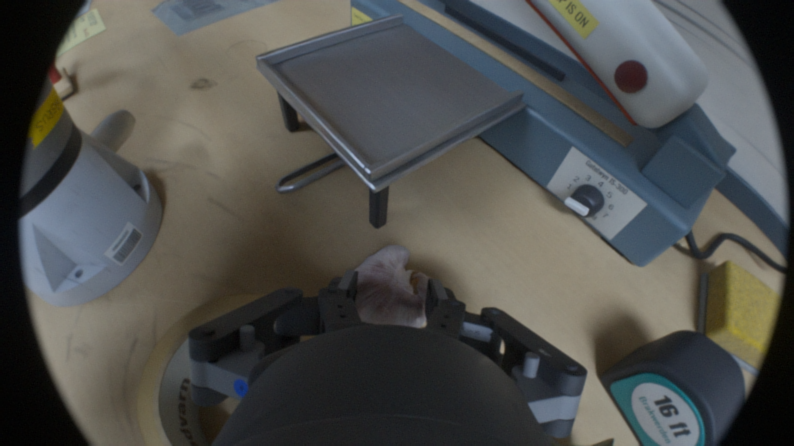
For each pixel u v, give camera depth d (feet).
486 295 0.805
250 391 0.208
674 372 0.521
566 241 0.917
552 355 0.382
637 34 0.627
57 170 0.549
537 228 0.934
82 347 0.636
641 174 0.787
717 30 0.898
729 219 1.035
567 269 0.866
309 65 0.902
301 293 0.491
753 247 0.922
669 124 0.705
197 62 1.260
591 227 0.954
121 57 1.266
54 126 0.525
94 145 0.670
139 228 0.741
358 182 0.972
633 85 0.667
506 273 0.844
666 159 0.719
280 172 0.967
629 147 0.843
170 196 0.886
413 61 0.956
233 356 0.349
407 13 1.158
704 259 0.926
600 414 0.666
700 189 0.685
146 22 1.449
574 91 0.967
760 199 0.983
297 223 0.874
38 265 0.572
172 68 1.229
